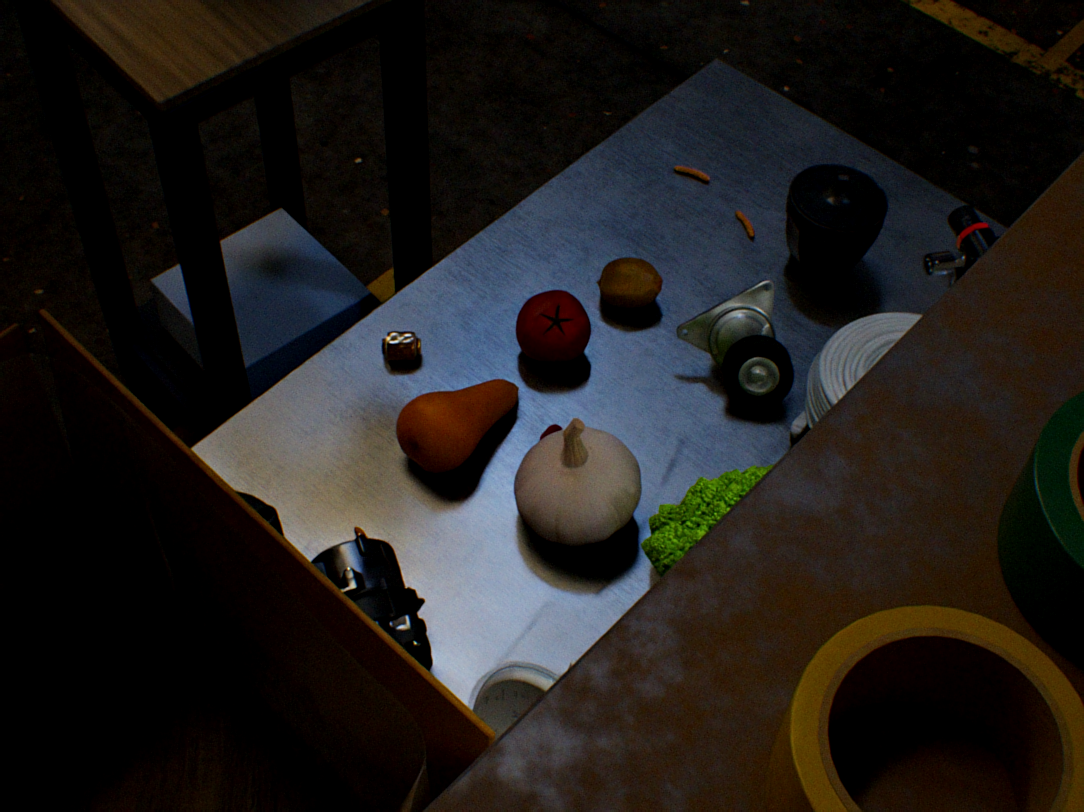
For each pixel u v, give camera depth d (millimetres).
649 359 1274
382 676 754
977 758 491
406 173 1813
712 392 1254
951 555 542
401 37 1644
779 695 504
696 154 1439
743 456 1213
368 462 1193
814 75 2775
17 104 2635
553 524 1106
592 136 2636
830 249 1289
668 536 1041
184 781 1007
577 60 2769
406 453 1168
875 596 530
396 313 1294
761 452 1217
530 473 1120
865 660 465
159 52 1504
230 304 1738
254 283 2046
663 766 486
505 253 1344
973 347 606
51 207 2473
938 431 578
